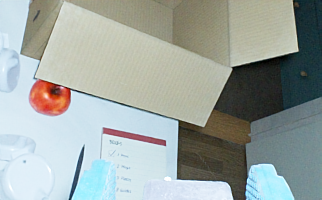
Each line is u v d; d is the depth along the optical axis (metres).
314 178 1.700
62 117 0.742
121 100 0.684
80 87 0.645
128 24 0.898
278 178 0.202
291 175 1.799
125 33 0.640
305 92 2.240
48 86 0.681
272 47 0.726
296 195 1.753
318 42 2.259
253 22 0.767
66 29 0.601
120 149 0.781
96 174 0.203
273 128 2.001
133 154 0.795
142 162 0.801
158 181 0.149
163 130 0.866
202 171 1.873
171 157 0.856
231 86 2.175
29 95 0.688
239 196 1.956
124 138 0.794
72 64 0.626
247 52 0.750
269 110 2.296
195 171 1.849
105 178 0.201
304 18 2.394
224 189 0.145
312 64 2.252
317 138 1.734
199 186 0.146
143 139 0.819
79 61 0.628
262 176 0.204
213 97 0.759
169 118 0.886
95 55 0.635
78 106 0.768
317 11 2.326
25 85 0.721
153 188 0.145
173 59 0.693
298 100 2.265
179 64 0.702
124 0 0.914
